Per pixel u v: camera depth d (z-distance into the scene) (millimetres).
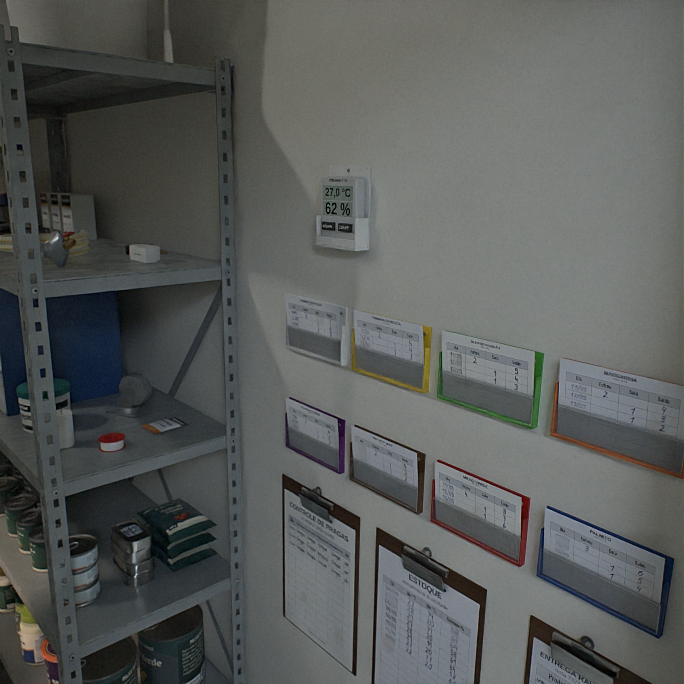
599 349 764
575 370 776
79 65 1042
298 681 1390
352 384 1109
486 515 918
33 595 1385
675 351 700
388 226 989
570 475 819
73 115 1840
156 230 1566
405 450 1014
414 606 1071
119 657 1441
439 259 924
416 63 902
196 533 1467
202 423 1436
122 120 1612
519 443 870
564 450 820
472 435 928
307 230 1136
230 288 1308
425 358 958
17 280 1066
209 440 1348
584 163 744
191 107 1361
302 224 1144
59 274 1128
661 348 710
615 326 746
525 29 773
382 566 1117
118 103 1574
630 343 735
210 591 1427
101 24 1121
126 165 1634
